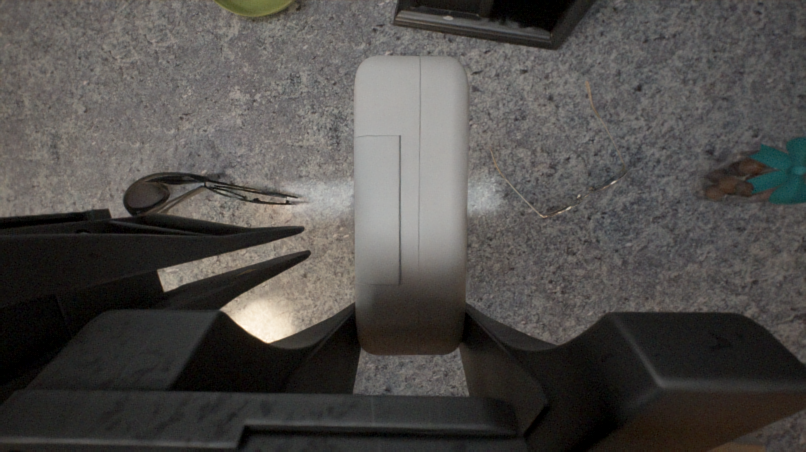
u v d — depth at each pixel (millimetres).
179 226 149
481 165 436
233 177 495
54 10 506
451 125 110
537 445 64
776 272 398
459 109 110
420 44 428
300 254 152
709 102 386
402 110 110
